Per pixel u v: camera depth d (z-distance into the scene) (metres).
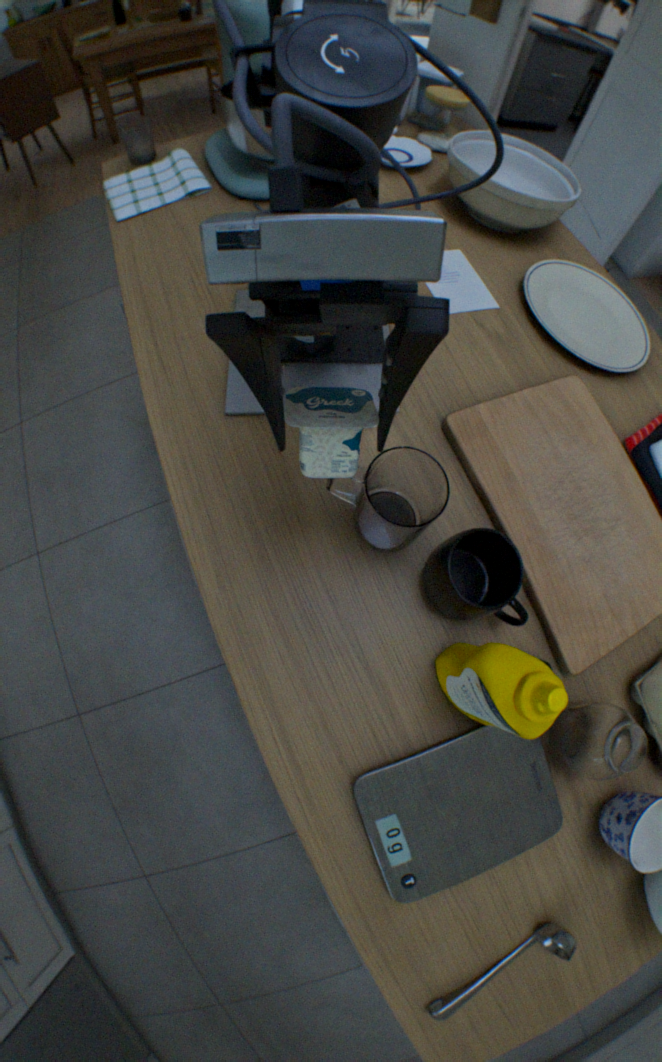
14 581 1.311
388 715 0.437
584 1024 0.911
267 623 0.457
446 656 0.423
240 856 1.125
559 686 0.279
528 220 0.590
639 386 0.589
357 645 0.456
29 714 1.191
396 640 0.460
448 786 0.402
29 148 2.155
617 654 0.468
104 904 1.025
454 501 0.509
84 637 1.282
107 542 1.375
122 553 1.369
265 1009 0.946
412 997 0.335
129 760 1.185
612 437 0.529
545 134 2.507
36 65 1.276
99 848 1.087
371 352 0.539
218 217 0.134
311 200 0.179
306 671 0.445
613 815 0.371
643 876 0.383
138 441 1.484
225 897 1.077
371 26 0.101
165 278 0.586
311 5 0.095
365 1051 0.896
